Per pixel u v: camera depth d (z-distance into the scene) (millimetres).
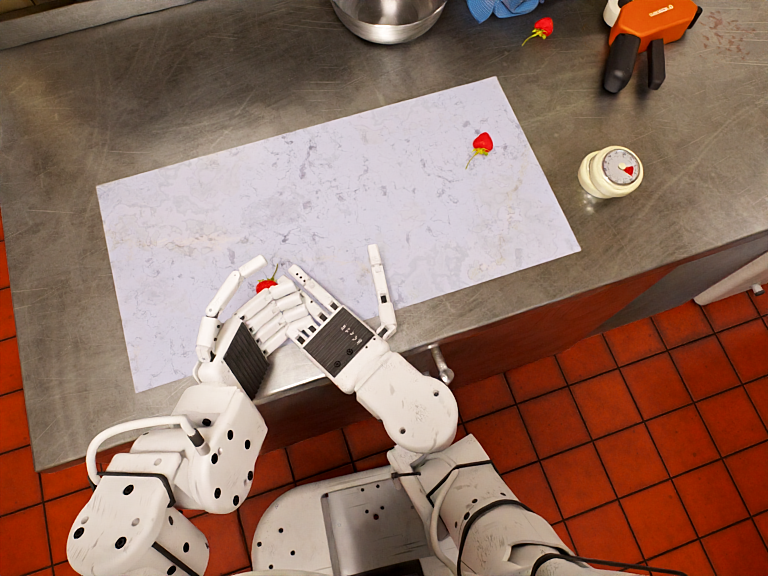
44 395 723
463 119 873
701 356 1642
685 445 1557
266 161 842
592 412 1583
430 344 765
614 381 1613
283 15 938
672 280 1165
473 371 1294
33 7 872
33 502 1478
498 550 454
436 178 838
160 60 903
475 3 948
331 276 783
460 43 924
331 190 828
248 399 583
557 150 859
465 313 770
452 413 604
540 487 1514
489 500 526
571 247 804
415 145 856
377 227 809
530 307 775
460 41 926
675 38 923
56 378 731
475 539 485
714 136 873
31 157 840
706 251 812
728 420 1582
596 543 1470
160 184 826
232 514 1478
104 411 718
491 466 596
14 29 880
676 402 1596
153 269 782
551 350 1414
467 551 491
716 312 1688
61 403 721
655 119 882
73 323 756
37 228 801
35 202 815
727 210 831
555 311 955
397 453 618
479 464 586
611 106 888
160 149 848
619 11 902
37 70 893
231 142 854
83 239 797
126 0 900
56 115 865
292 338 714
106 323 757
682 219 824
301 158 845
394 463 611
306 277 737
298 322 716
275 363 743
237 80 892
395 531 1270
